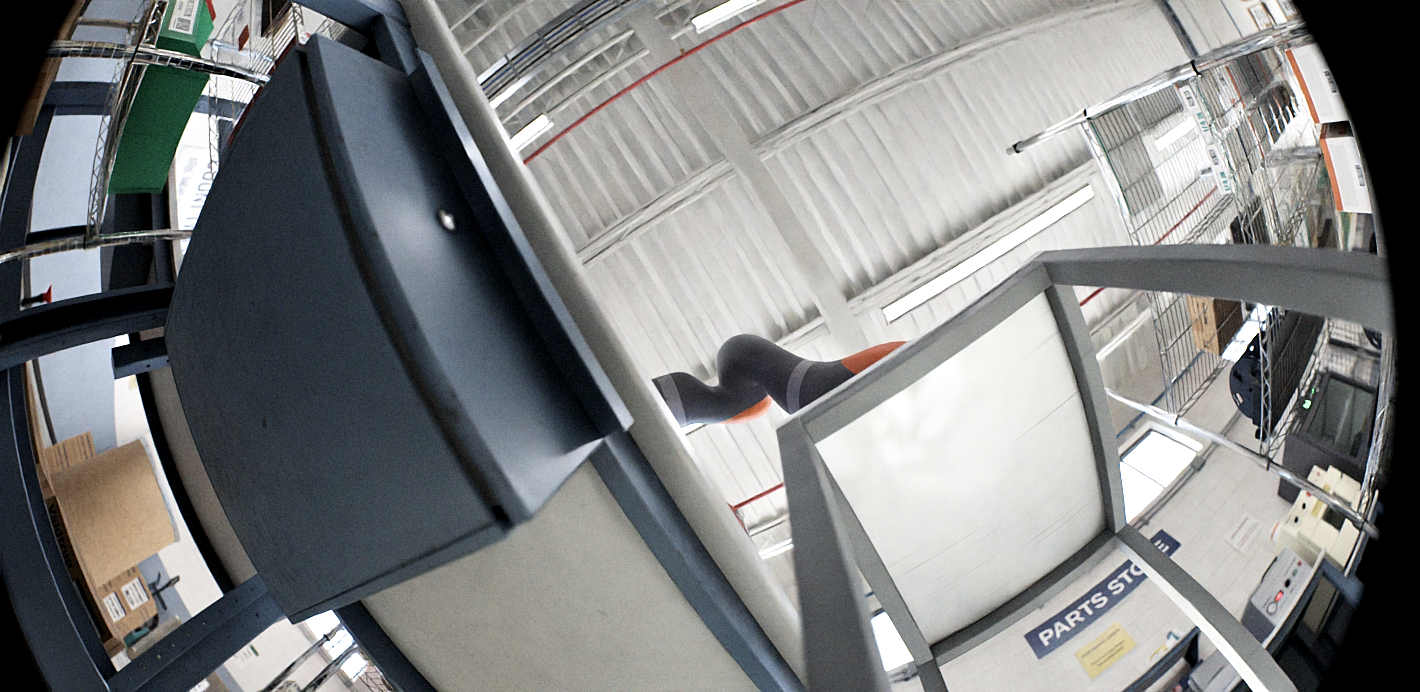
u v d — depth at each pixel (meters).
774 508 4.400
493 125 0.386
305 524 0.261
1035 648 2.009
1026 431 0.400
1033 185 3.289
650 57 3.685
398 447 0.221
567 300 0.408
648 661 0.488
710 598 0.385
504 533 0.222
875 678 0.120
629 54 3.624
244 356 0.240
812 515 0.253
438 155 0.312
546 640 0.508
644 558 0.453
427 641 0.564
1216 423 1.900
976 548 0.435
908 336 3.854
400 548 0.240
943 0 2.984
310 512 0.256
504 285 0.325
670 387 1.011
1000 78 3.099
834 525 0.230
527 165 4.094
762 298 4.025
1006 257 3.507
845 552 0.209
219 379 0.256
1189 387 2.490
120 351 0.298
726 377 1.054
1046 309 0.371
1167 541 1.714
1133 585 1.731
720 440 4.363
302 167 0.198
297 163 0.198
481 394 0.239
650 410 0.417
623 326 4.282
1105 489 0.379
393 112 0.267
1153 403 2.794
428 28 0.367
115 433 2.090
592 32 2.452
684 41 3.601
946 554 0.443
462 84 0.378
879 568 0.430
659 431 0.420
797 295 3.972
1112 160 0.656
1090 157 3.070
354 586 0.265
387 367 0.211
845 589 0.175
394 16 0.334
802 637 0.163
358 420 0.224
